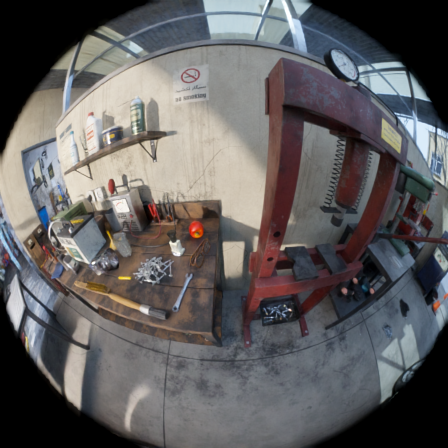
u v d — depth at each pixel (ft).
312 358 1.912
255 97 1.285
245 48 0.733
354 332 2.053
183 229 2.040
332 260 1.531
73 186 1.770
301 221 2.501
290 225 2.555
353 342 1.799
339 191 1.022
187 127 1.538
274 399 1.159
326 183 2.009
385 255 1.439
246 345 2.480
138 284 1.203
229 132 1.611
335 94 0.393
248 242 2.795
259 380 1.704
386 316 1.815
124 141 1.108
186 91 1.195
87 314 2.361
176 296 1.143
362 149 0.654
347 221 2.508
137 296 1.081
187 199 2.214
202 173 1.965
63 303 2.105
